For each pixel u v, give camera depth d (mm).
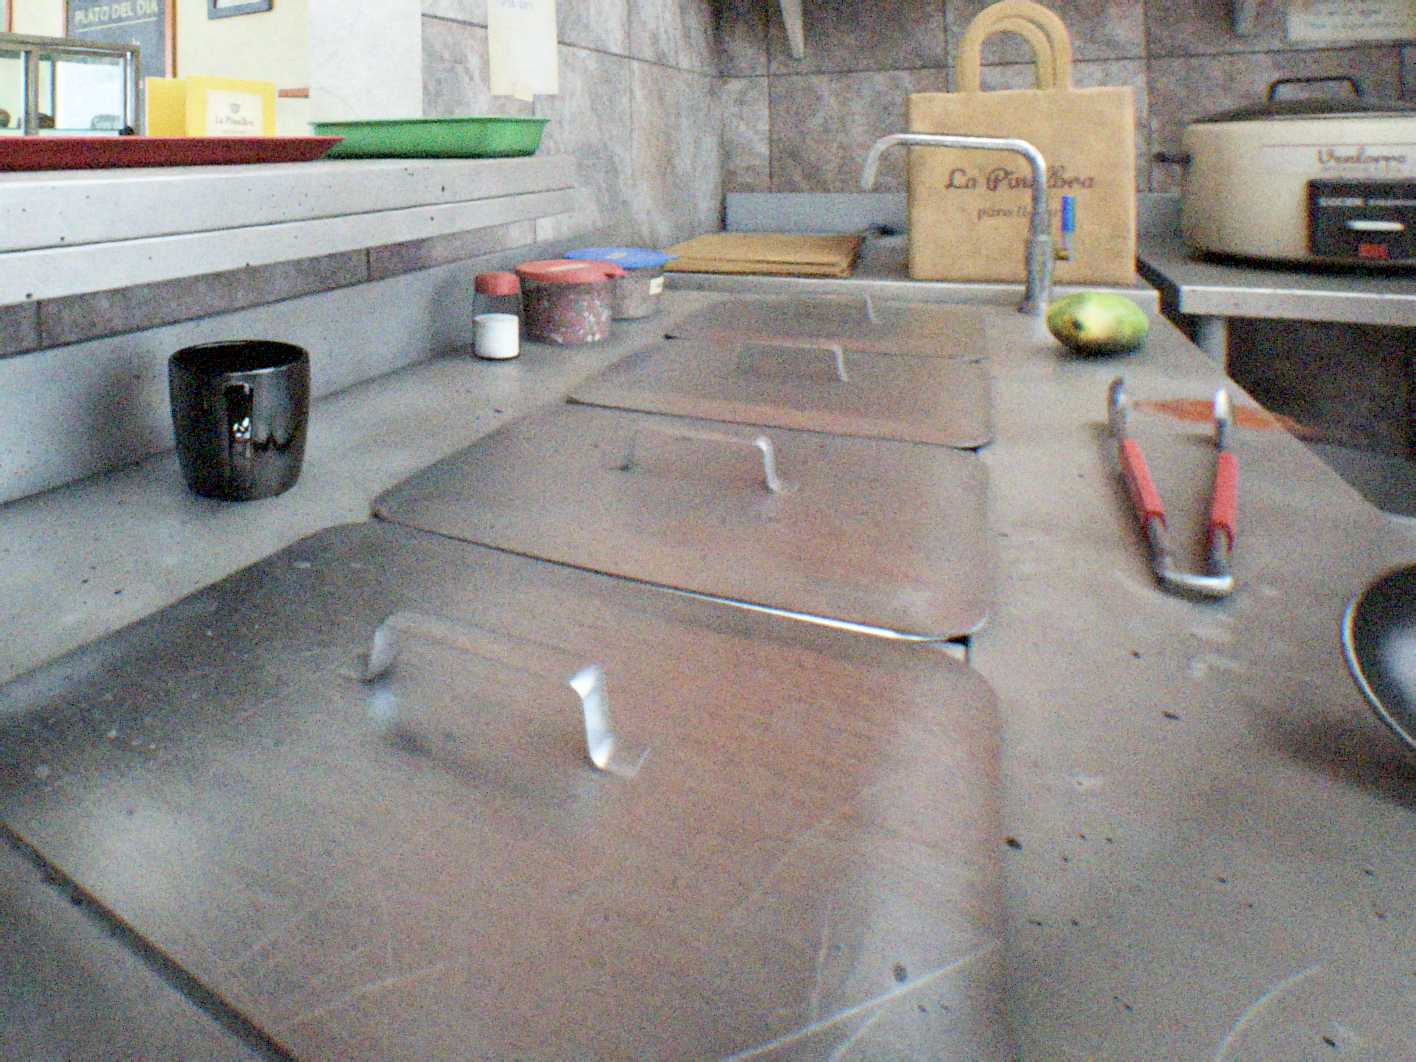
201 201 453
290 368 537
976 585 371
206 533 481
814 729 275
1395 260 961
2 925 206
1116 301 760
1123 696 290
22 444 525
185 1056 175
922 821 231
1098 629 334
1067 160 1047
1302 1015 183
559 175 805
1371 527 404
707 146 1818
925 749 261
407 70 947
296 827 241
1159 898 210
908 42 1709
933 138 1048
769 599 378
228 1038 179
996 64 1615
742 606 374
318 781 262
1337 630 322
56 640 362
